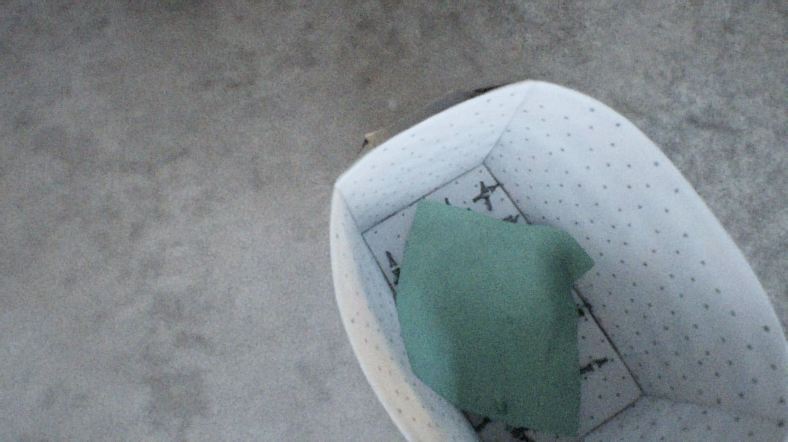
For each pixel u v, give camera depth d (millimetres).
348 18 585
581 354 466
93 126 552
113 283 501
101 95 563
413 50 570
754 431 289
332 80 561
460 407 431
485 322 462
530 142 416
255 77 565
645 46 564
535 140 409
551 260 459
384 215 496
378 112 548
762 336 297
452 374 433
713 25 569
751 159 522
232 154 538
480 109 349
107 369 477
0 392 474
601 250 422
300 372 472
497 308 454
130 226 518
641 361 432
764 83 546
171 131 548
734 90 545
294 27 583
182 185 529
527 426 440
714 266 321
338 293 300
